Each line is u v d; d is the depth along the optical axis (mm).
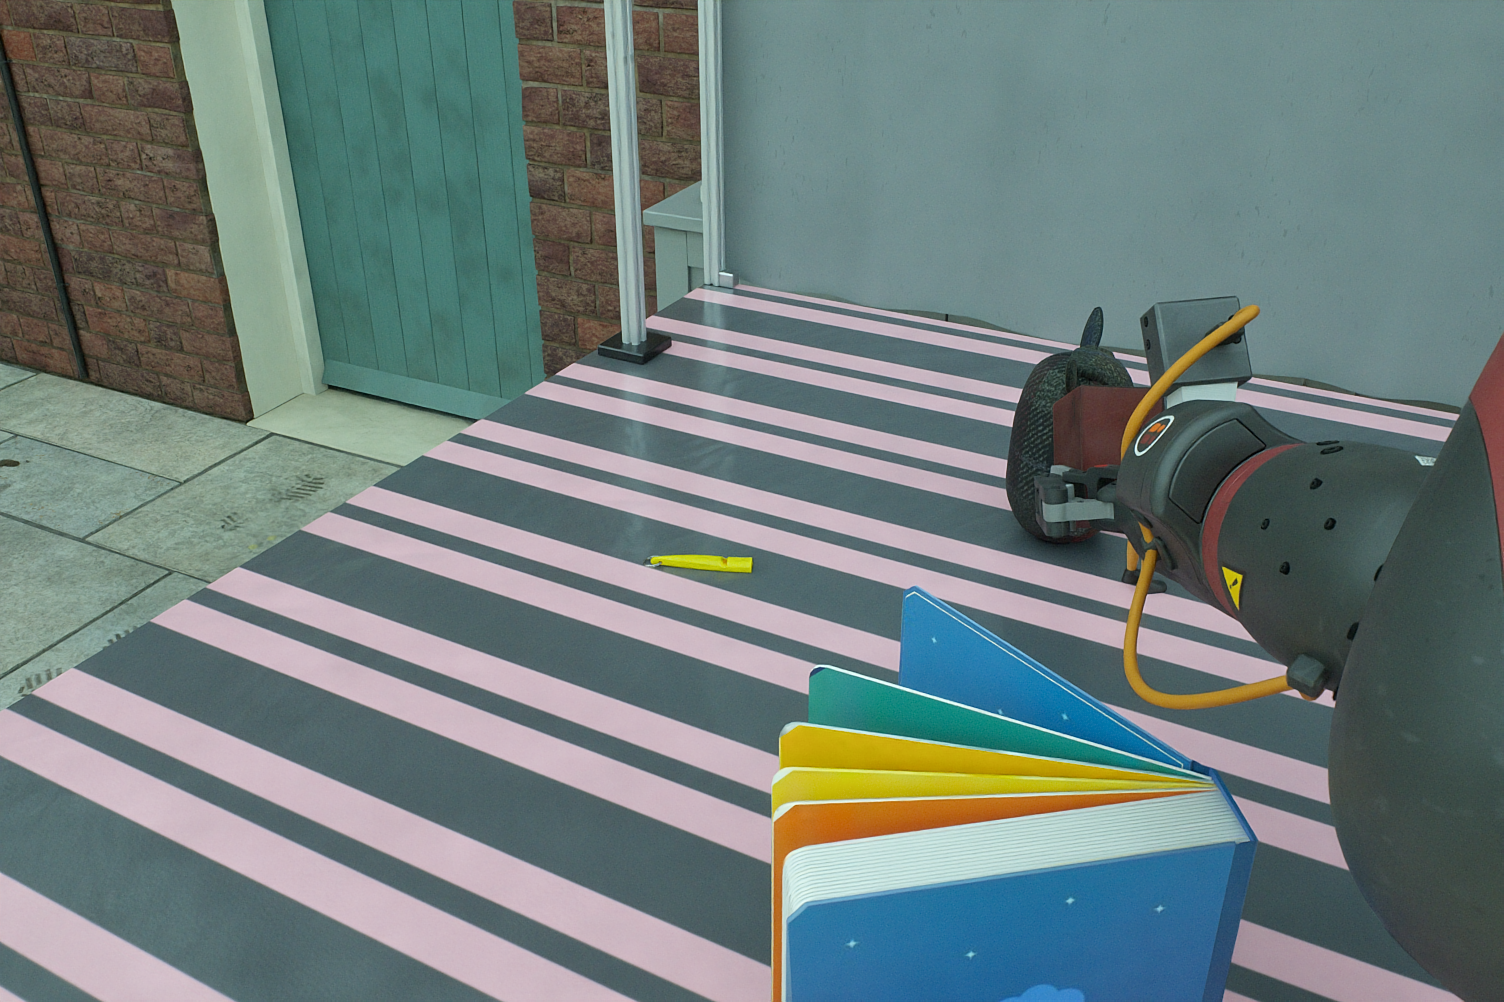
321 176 3259
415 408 3448
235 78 3135
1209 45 1322
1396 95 1252
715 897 787
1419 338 1331
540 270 2746
